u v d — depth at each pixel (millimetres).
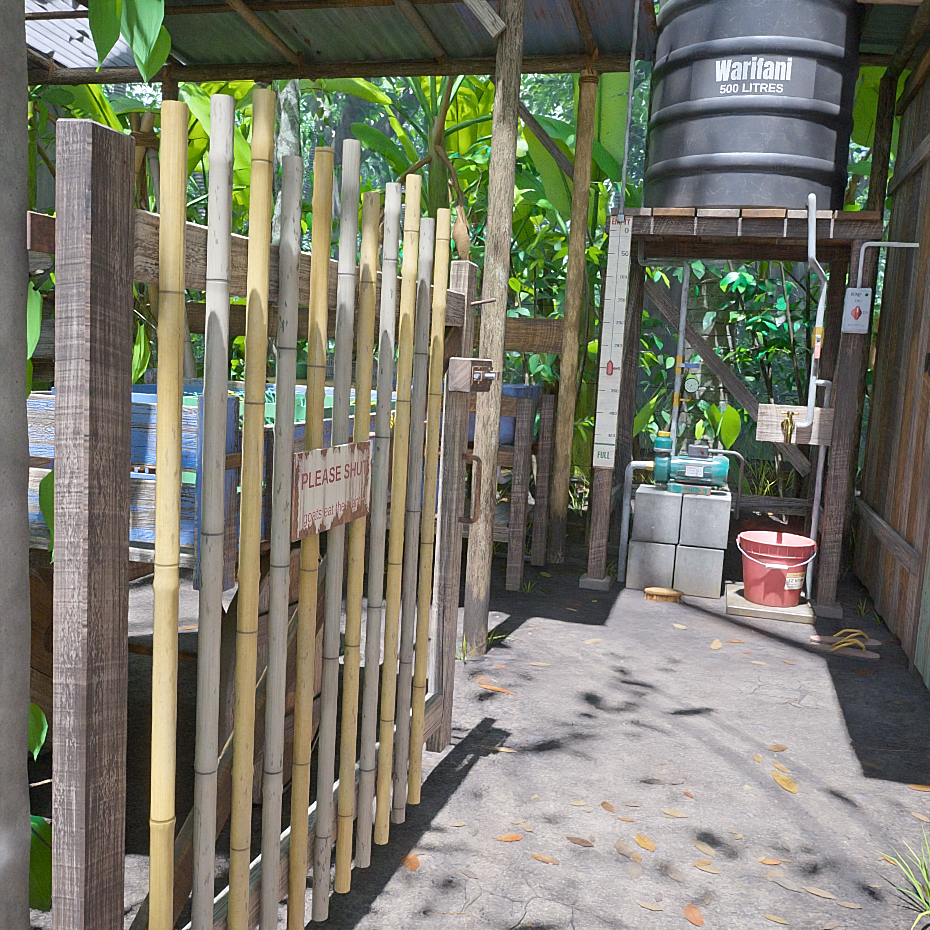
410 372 1644
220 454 1085
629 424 4721
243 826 1221
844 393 3705
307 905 1636
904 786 2251
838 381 3730
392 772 1822
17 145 871
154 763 1039
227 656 1764
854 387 3693
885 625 3708
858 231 3630
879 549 3890
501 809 2023
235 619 1793
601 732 2474
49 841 1152
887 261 4345
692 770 2273
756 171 3724
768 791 2183
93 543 927
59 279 896
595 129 5493
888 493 3800
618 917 1653
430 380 1802
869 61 4364
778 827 2013
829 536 3772
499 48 2820
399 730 1796
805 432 3824
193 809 1195
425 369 1717
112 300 922
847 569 4457
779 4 3646
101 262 902
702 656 3176
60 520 922
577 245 4299
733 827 2002
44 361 4851
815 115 3718
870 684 2985
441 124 5431
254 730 1293
